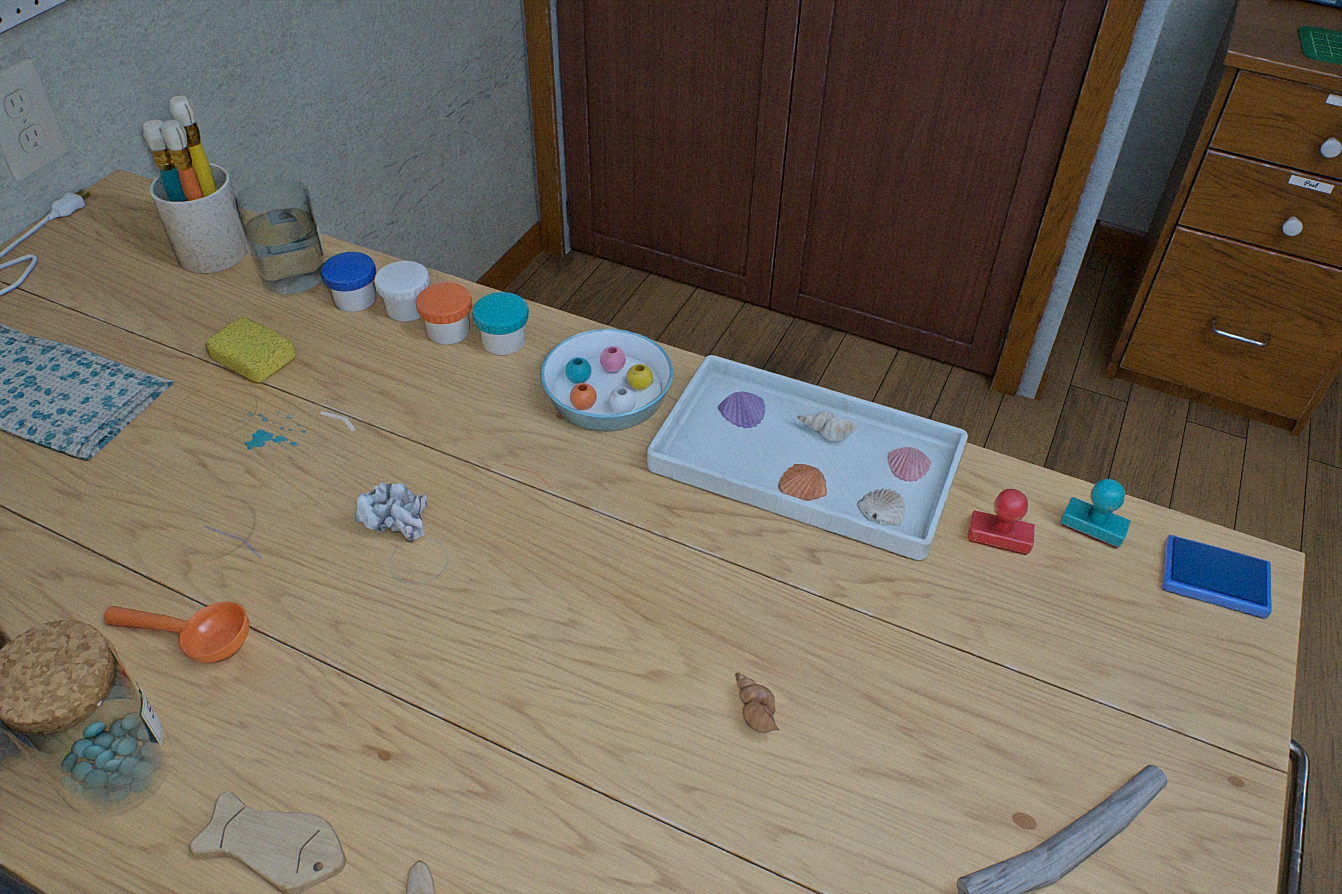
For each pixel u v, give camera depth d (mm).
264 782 786
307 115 1683
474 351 1128
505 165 2286
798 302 2342
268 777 788
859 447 1031
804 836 765
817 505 952
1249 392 2115
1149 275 2069
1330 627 1823
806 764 805
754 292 2378
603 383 1091
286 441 1031
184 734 811
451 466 1012
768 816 776
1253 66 1717
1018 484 1009
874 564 940
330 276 1140
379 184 1910
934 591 920
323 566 927
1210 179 1879
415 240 2071
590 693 844
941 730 827
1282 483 2060
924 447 1033
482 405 1071
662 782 793
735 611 902
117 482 990
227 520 961
